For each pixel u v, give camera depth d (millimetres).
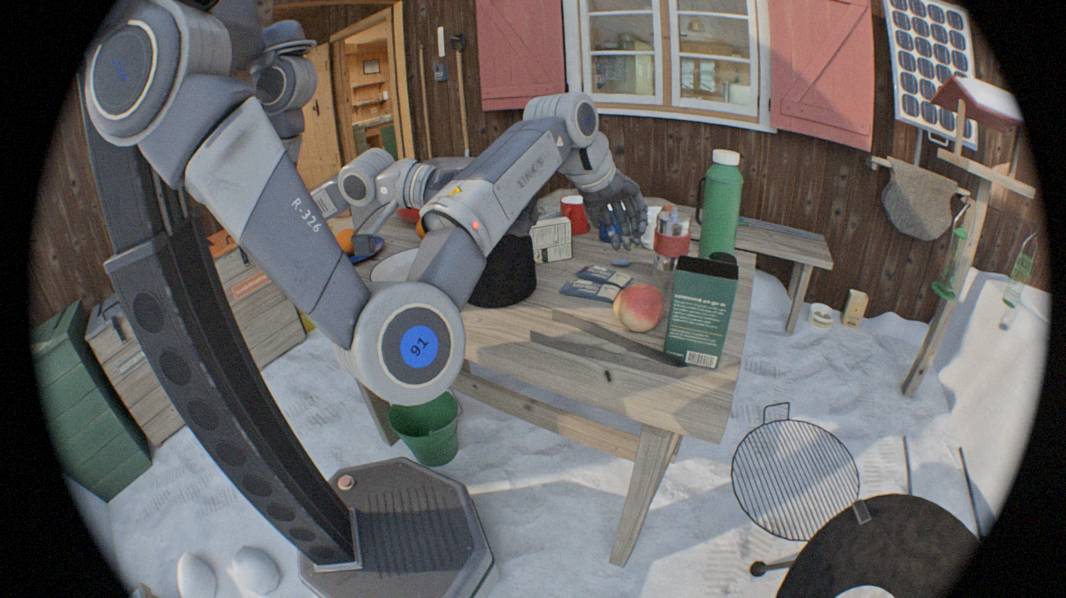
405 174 460
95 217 933
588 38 1962
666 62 1810
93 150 193
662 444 577
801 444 1133
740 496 1008
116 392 938
